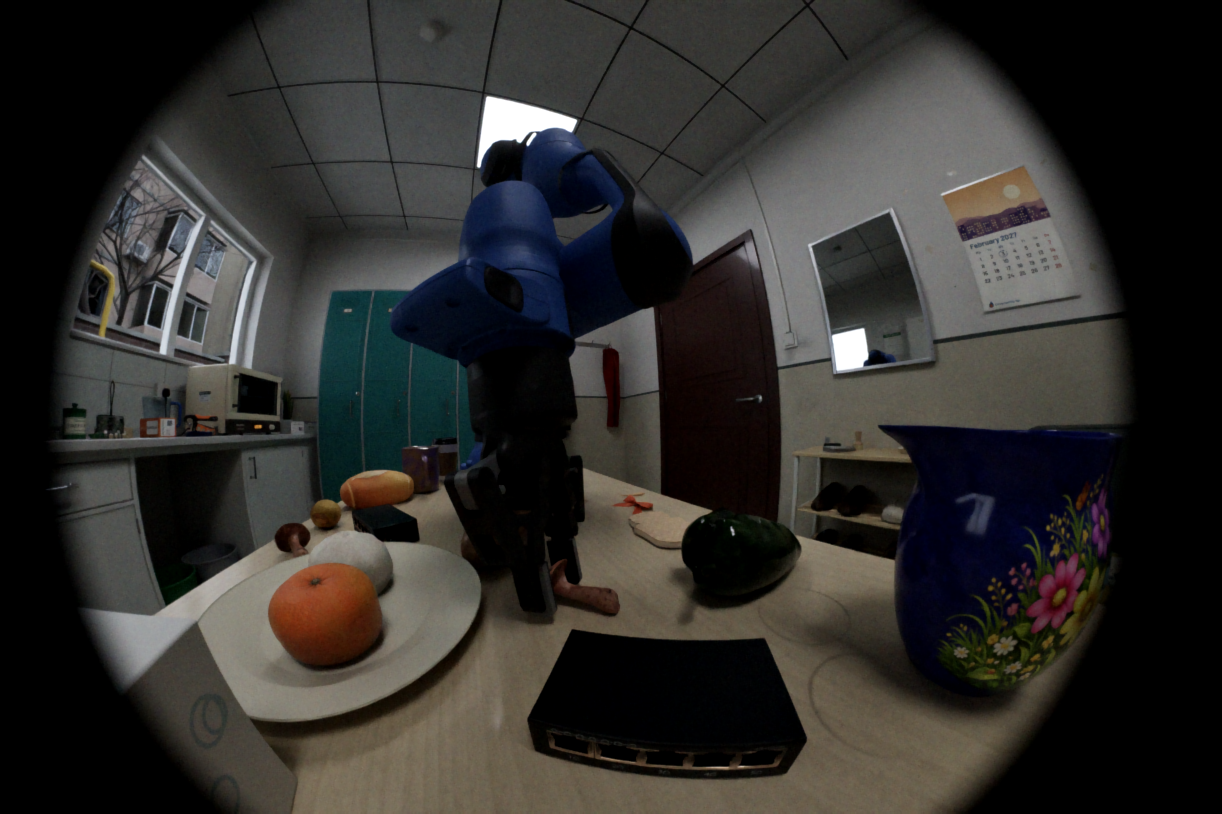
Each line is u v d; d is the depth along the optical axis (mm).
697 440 1822
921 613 55
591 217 2023
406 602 144
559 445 203
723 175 1343
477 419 154
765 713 52
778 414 1246
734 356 1505
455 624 120
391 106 743
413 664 85
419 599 150
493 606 159
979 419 438
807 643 99
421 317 114
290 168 816
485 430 150
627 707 65
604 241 194
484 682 94
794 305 1118
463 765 50
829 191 799
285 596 73
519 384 150
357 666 80
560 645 125
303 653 64
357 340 1346
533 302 148
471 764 51
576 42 598
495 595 173
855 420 892
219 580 94
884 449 734
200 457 565
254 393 981
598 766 54
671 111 987
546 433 187
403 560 190
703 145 1207
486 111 945
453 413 1616
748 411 1439
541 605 139
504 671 103
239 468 672
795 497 905
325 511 241
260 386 1000
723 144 1170
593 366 2626
